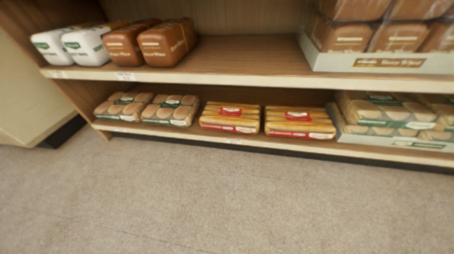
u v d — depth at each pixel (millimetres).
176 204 636
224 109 714
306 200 616
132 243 548
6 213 651
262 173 712
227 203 626
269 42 659
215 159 782
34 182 750
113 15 828
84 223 605
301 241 523
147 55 498
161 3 749
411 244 501
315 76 417
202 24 780
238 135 680
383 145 592
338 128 623
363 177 669
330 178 675
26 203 677
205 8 730
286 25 719
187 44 591
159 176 733
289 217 577
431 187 623
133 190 690
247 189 662
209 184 689
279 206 606
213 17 750
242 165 748
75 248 548
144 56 504
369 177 668
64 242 563
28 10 555
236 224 571
